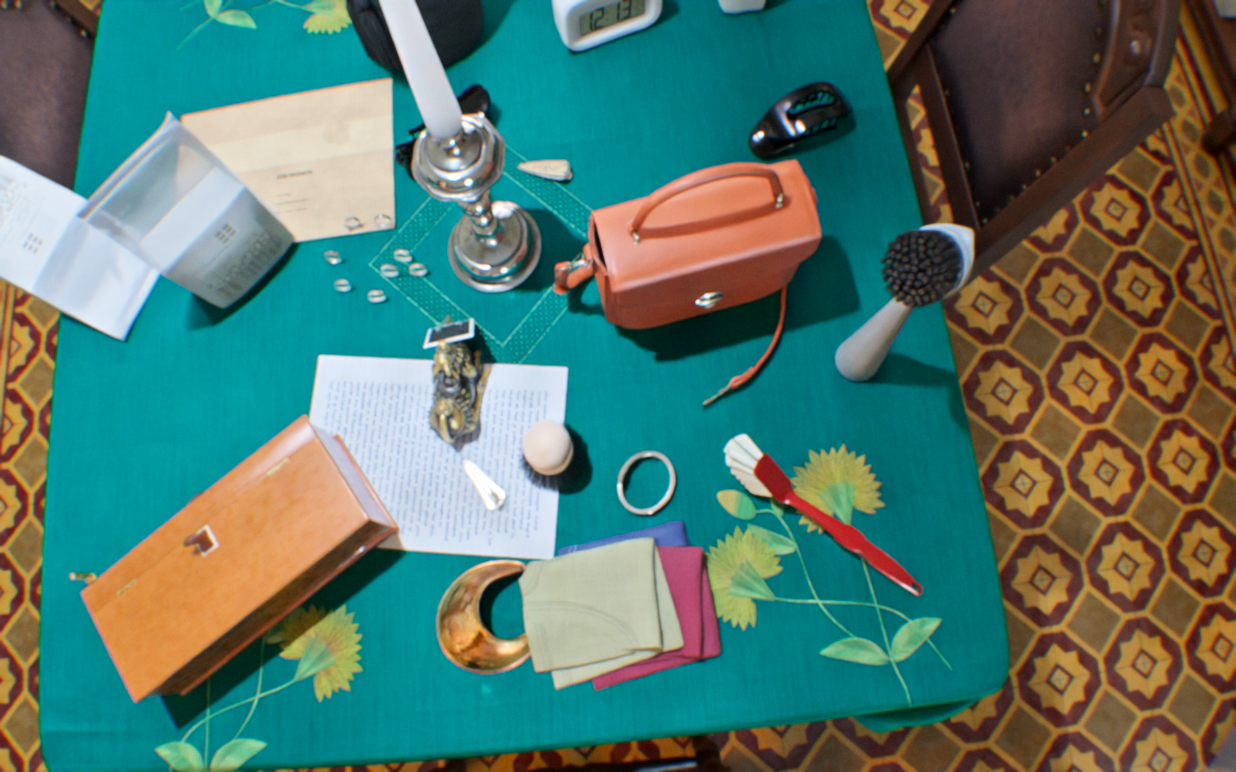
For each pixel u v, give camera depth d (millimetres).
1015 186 952
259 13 990
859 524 791
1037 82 865
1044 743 1404
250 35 982
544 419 836
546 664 768
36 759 1501
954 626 762
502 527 811
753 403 827
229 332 882
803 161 890
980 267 1077
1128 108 744
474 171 684
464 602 769
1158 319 1583
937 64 1101
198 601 717
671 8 951
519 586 796
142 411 866
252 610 713
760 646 768
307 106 944
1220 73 1625
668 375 840
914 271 568
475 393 839
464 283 877
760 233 693
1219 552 1462
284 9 989
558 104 926
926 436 807
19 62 908
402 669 783
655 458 819
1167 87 1715
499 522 812
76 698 788
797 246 703
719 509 803
